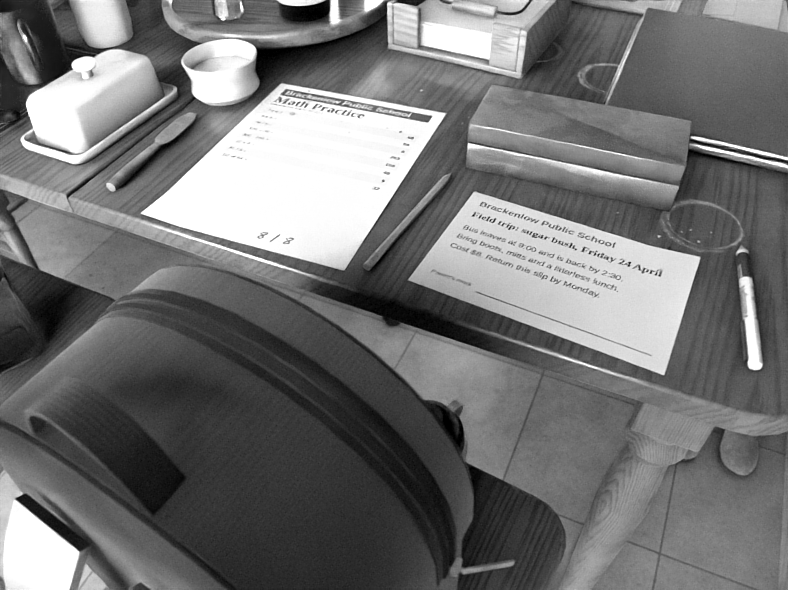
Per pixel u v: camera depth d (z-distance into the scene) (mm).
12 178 660
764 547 1117
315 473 312
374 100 751
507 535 691
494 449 1271
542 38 804
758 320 503
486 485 733
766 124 666
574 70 798
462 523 395
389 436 338
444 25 799
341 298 552
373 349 1455
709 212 599
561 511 1177
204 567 273
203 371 327
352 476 321
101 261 1677
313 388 330
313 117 727
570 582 893
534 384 1379
